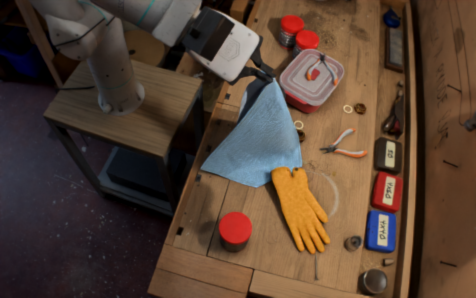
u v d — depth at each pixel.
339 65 1.100
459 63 0.931
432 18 1.209
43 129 1.969
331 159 1.034
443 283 0.750
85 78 1.233
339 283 0.867
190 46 0.510
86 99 1.190
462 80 0.896
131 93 1.133
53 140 1.938
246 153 0.940
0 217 1.704
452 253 0.752
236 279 0.863
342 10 1.361
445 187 0.875
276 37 1.261
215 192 0.969
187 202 0.951
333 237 0.924
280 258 0.892
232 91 1.133
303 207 0.921
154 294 0.835
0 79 2.121
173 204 1.472
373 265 0.937
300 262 0.889
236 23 0.611
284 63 1.202
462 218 0.751
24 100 2.062
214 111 1.094
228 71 0.641
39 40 1.668
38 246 1.650
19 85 2.117
